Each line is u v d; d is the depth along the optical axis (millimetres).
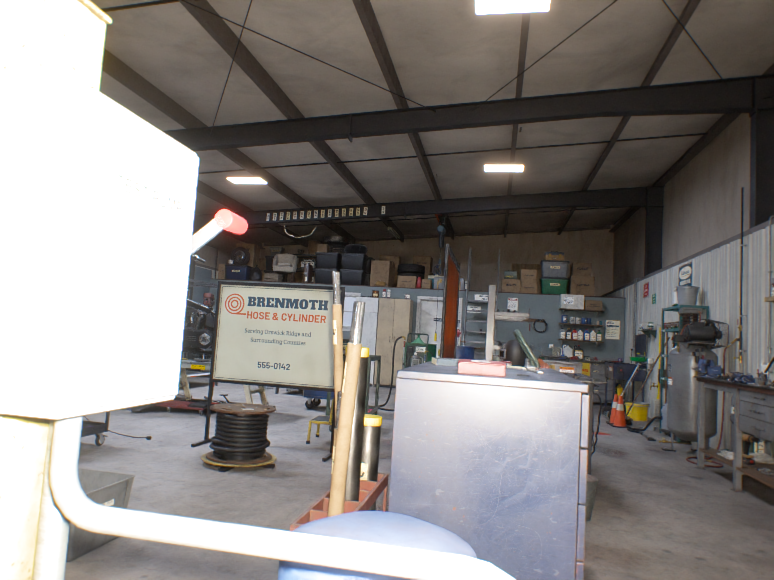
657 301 9711
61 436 496
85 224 466
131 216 518
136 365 535
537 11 5361
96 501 2706
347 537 606
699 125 8188
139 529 474
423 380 1416
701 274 7711
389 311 12576
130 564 2604
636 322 11092
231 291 5498
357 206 11922
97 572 2501
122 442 5182
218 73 6389
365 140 8553
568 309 12084
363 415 1812
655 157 9588
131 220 518
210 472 4323
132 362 529
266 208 12654
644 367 10146
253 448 4476
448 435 1392
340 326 1898
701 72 6589
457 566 425
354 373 1489
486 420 1379
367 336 12617
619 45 5889
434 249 16154
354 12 5307
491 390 1383
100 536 2771
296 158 9413
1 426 511
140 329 538
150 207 544
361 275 13440
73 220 462
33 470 548
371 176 10373
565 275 12553
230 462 4395
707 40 5876
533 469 1348
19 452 531
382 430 6753
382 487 2006
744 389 4681
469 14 5368
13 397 457
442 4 5185
